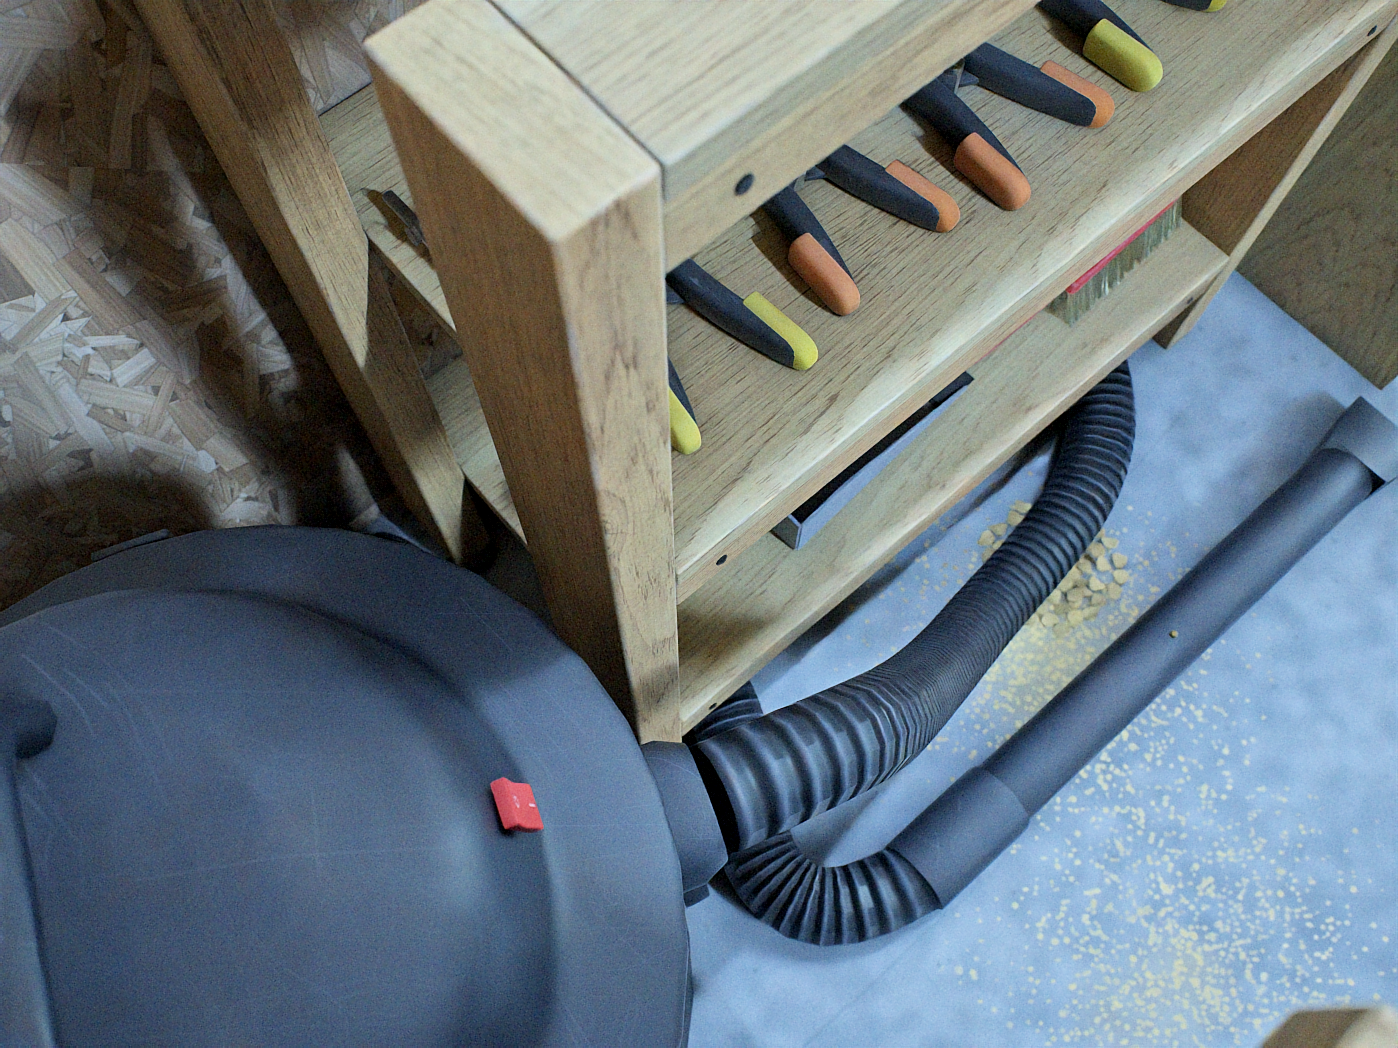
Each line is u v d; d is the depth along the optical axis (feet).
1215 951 3.349
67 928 1.368
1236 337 4.054
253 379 2.903
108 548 2.085
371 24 2.360
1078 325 3.465
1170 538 3.793
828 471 2.274
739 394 2.200
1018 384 3.396
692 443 2.107
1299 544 3.593
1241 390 3.982
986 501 3.838
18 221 2.145
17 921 1.229
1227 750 3.547
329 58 2.351
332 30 2.307
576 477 1.597
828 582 3.183
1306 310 4.013
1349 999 3.304
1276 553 3.566
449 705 1.746
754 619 3.146
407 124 1.191
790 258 2.265
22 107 1.993
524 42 1.152
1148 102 2.439
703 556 2.098
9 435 2.502
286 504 3.399
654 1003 1.789
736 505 2.120
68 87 2.023
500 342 1.457
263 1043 1.340
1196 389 3.983
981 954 3.347
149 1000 1.345
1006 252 2.310
